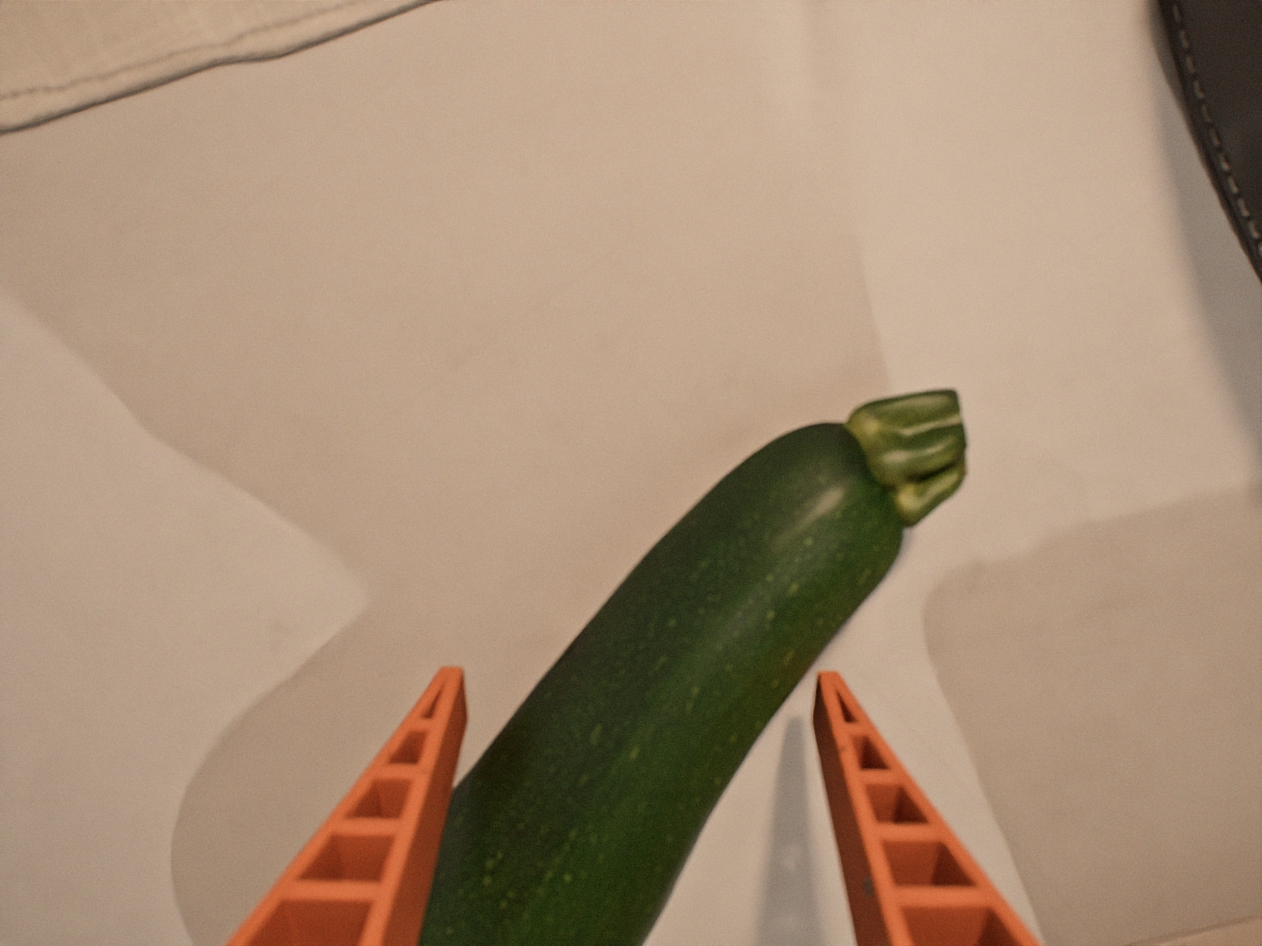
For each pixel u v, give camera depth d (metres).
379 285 0.176
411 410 0.179
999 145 0.173
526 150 0.172
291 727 0.186
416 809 0.132
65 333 0.176
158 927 0.192
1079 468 0.180
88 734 0.187
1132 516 0.182
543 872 0.145
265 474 0.180
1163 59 0.171
